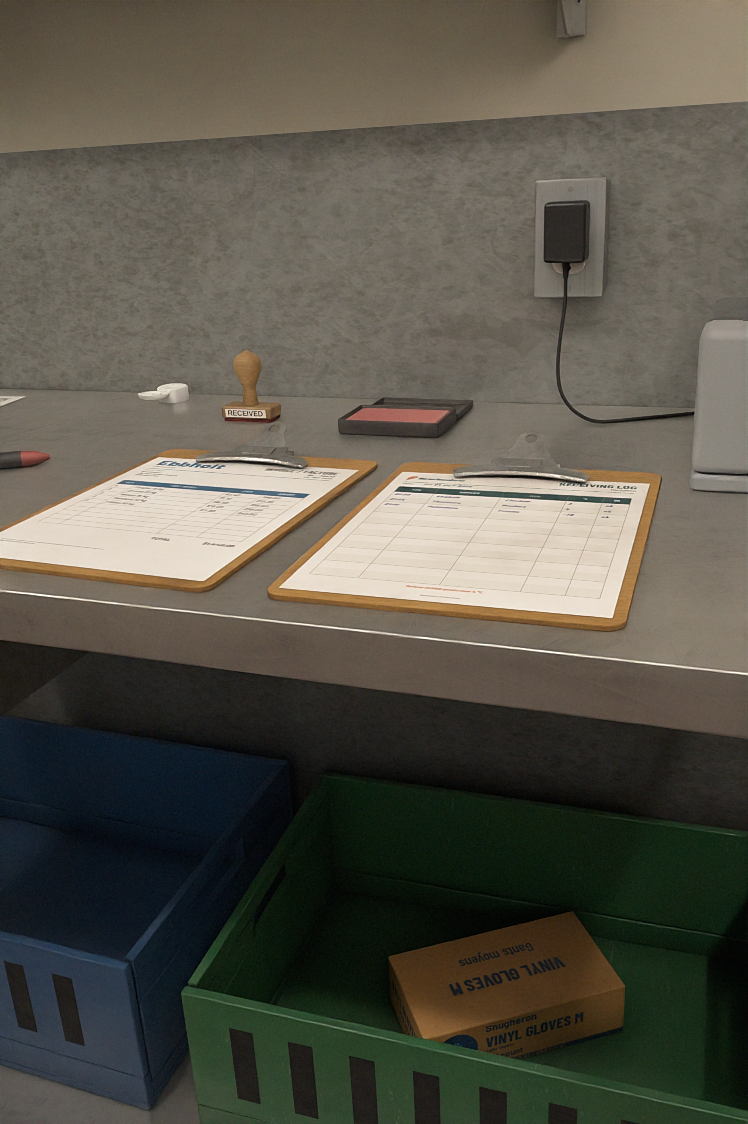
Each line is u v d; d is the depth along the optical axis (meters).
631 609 0.607
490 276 1.114
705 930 1.188
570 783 1.311
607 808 1.305
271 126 1.138
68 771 1.456
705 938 1.190
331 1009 1.153
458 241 1.112
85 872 1.405
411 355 1.178
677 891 1.180
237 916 1.045
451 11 1.031
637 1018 1.119
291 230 1.174
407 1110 0.912
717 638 0.565
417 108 1.077
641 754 1.260
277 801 1.296
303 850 1.212
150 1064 1.045
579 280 1.040
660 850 1.168
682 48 0.973
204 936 1.135
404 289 1.152
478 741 1.337
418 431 1.020
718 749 1.222
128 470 0.946
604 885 1.209
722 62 0.965
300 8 1.082
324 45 1.087
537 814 1.203
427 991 1.085
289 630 0.617
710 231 1.021
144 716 1.529
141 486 0.892
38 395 1.335
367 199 1.130
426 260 1.132
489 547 0.706
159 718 1.520
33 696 1.596
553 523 0.746
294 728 1.437
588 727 1.273
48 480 0.942
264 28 1.102
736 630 0.574
